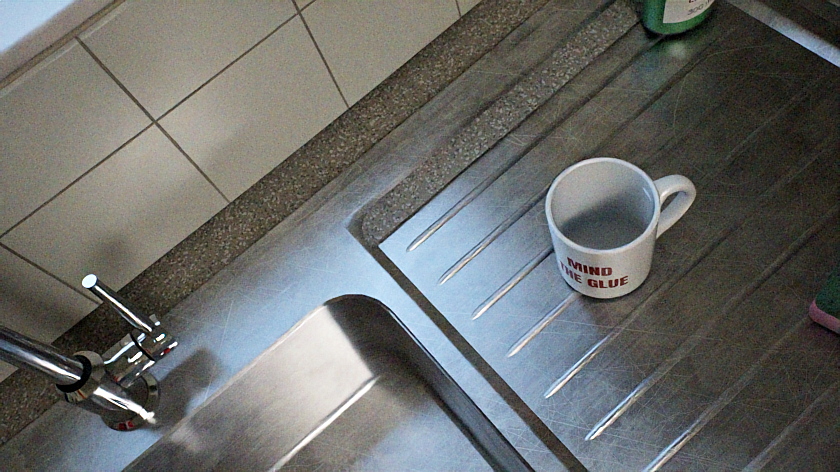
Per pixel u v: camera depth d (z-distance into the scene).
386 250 0.711
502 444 0.627
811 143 0.670
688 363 0.609
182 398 0.681
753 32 0.731
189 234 0.757
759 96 0.700
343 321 0.726
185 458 0.706
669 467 0.579
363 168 0.748
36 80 0.558
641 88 0.730
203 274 0.736
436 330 0.658
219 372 0.684
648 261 0.611
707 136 0.693
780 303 0.615
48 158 0.604
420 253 0.702
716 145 0.688
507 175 0.719
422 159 0.740
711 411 0.588
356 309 0.712
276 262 0.722
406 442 0.797
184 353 0.700
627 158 0.700
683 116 0.707
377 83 0.790
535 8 0.794
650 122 0.712
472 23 0.804
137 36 0.585
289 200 0.753
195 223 0.753
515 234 0.690
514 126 0.737
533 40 0.774
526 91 0.752
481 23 0.801
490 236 0.691
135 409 0.666
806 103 0.687
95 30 0.561
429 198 0.722
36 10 0.552
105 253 0.705
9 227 0.623
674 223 0.634
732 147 0.684
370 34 0.739
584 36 0.766
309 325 0.699
